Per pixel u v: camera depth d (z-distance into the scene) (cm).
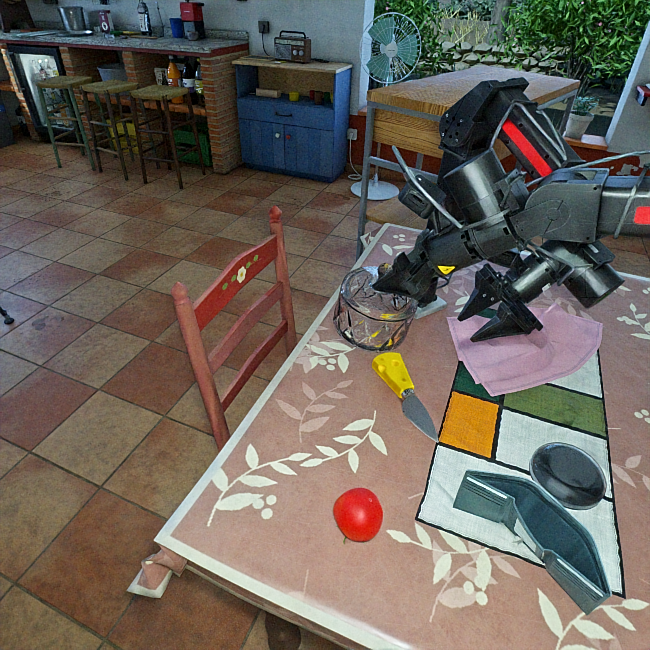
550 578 52.3
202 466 147.7
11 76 386.3
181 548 52.8
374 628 47.2
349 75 323.3
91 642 106.9
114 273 239.6
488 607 49.5
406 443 67.5
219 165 355.8
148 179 348.9
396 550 54.6
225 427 94.0
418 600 49.9
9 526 128.9
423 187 53.5
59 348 191.1
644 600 50.4
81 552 124.1
